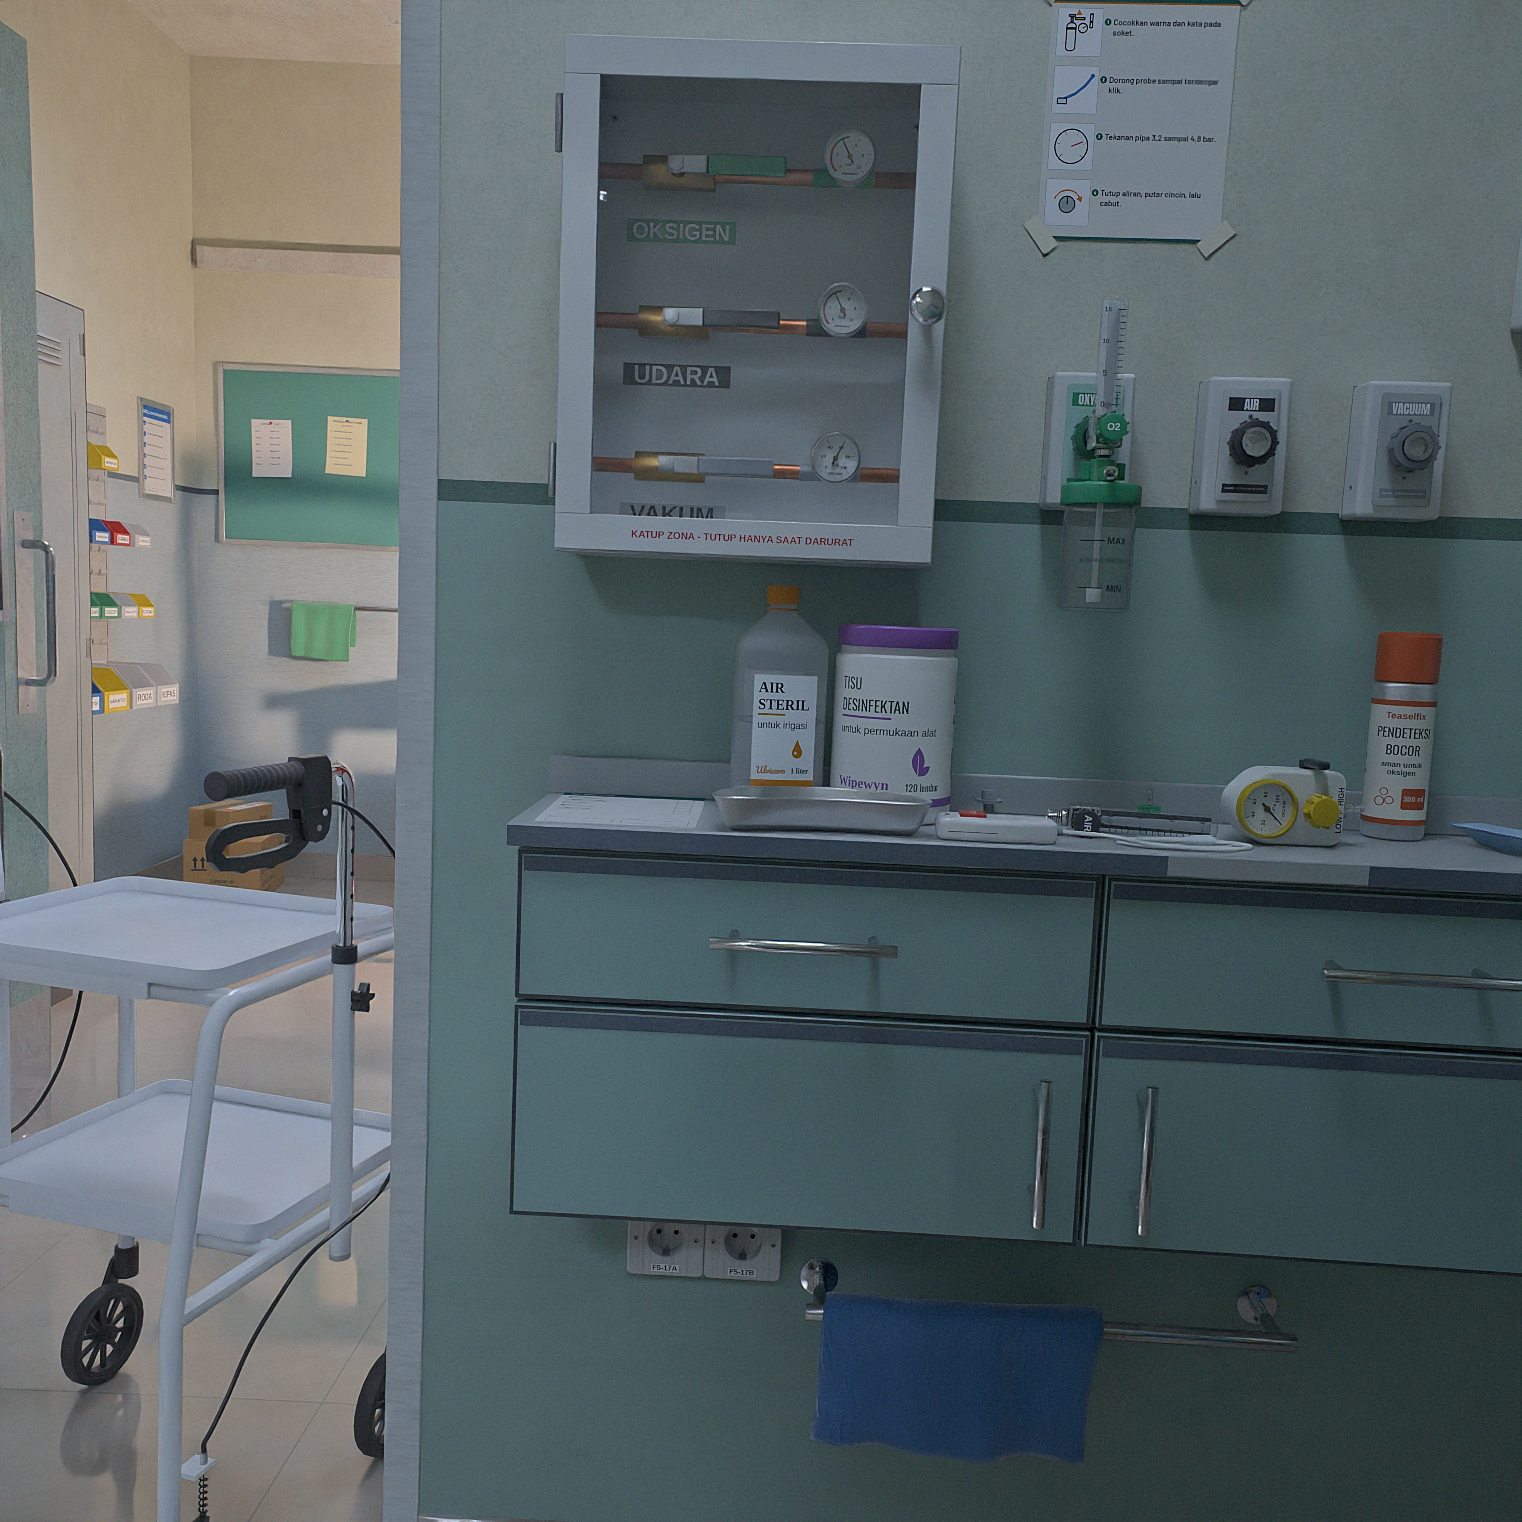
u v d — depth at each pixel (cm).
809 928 129.0
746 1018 130.1
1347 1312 152.3
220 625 536.9
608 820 129.8
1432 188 139.0
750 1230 151.4
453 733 148.7
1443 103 138.1
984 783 146.0
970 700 146.3
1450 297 140.1
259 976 406.6
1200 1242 131.0
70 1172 176.3
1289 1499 154.9
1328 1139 129.4
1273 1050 128.7
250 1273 154.3
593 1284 155.1
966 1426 144.4
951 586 145.0
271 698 539.4
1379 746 139.4
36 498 270.8
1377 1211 130.0
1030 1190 129.7
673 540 132.2
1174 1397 154.1
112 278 464.2
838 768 137.2
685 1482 157.3
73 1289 225.5
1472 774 145.3
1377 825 139.9
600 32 140.2
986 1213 131.4
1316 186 139.4
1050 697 145.9
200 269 521.0
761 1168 131.7
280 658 537.6
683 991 130.1
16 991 271.8
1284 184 139.5
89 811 373.7
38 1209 168.6
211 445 529.4
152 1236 163.6
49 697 351.9
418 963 151.3
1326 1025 128.2
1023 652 145.5
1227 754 145.9
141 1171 177.2
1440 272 139.9
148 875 504.9
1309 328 140.9
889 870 128.0
